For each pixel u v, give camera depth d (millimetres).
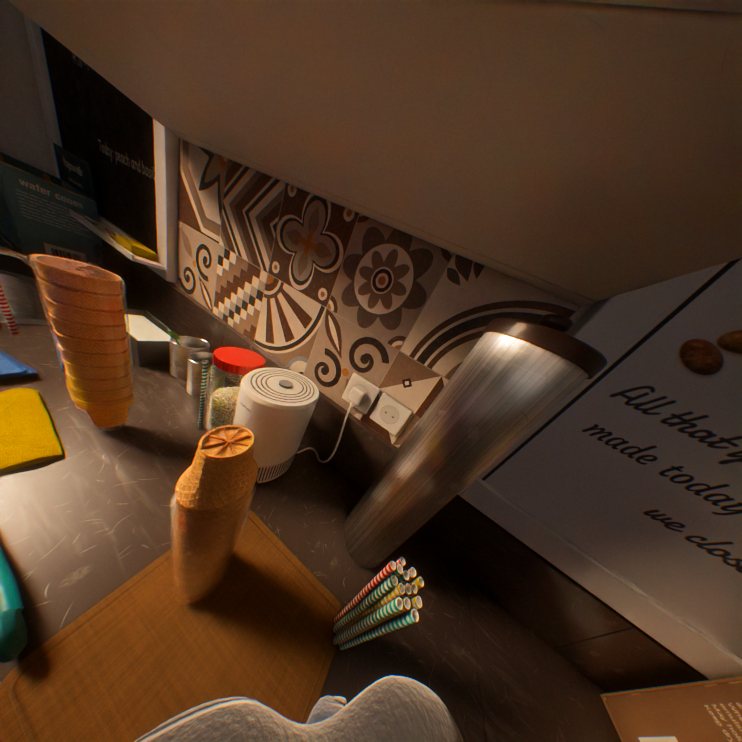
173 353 467
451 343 330
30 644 167
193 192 493
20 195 543
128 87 349
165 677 179
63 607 186
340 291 392
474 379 202
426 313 335
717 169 93
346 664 237
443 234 265
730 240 114
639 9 69
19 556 197
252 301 500
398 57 115
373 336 386
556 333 154
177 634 200
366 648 256
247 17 138
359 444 443
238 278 500
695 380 224
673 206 113
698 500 247
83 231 653
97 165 625
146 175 537
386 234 331
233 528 177
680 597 278
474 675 284
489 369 191
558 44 84
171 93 290
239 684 193
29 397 303
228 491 144
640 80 81
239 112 247
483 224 207
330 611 267
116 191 616
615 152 105
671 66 75
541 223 170
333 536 354
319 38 127
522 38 87
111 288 236
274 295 465
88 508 246
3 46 574
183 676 184
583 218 147
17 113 632
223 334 553
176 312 626
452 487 230
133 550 234
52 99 637
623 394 252
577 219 150
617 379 251
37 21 298
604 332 234
